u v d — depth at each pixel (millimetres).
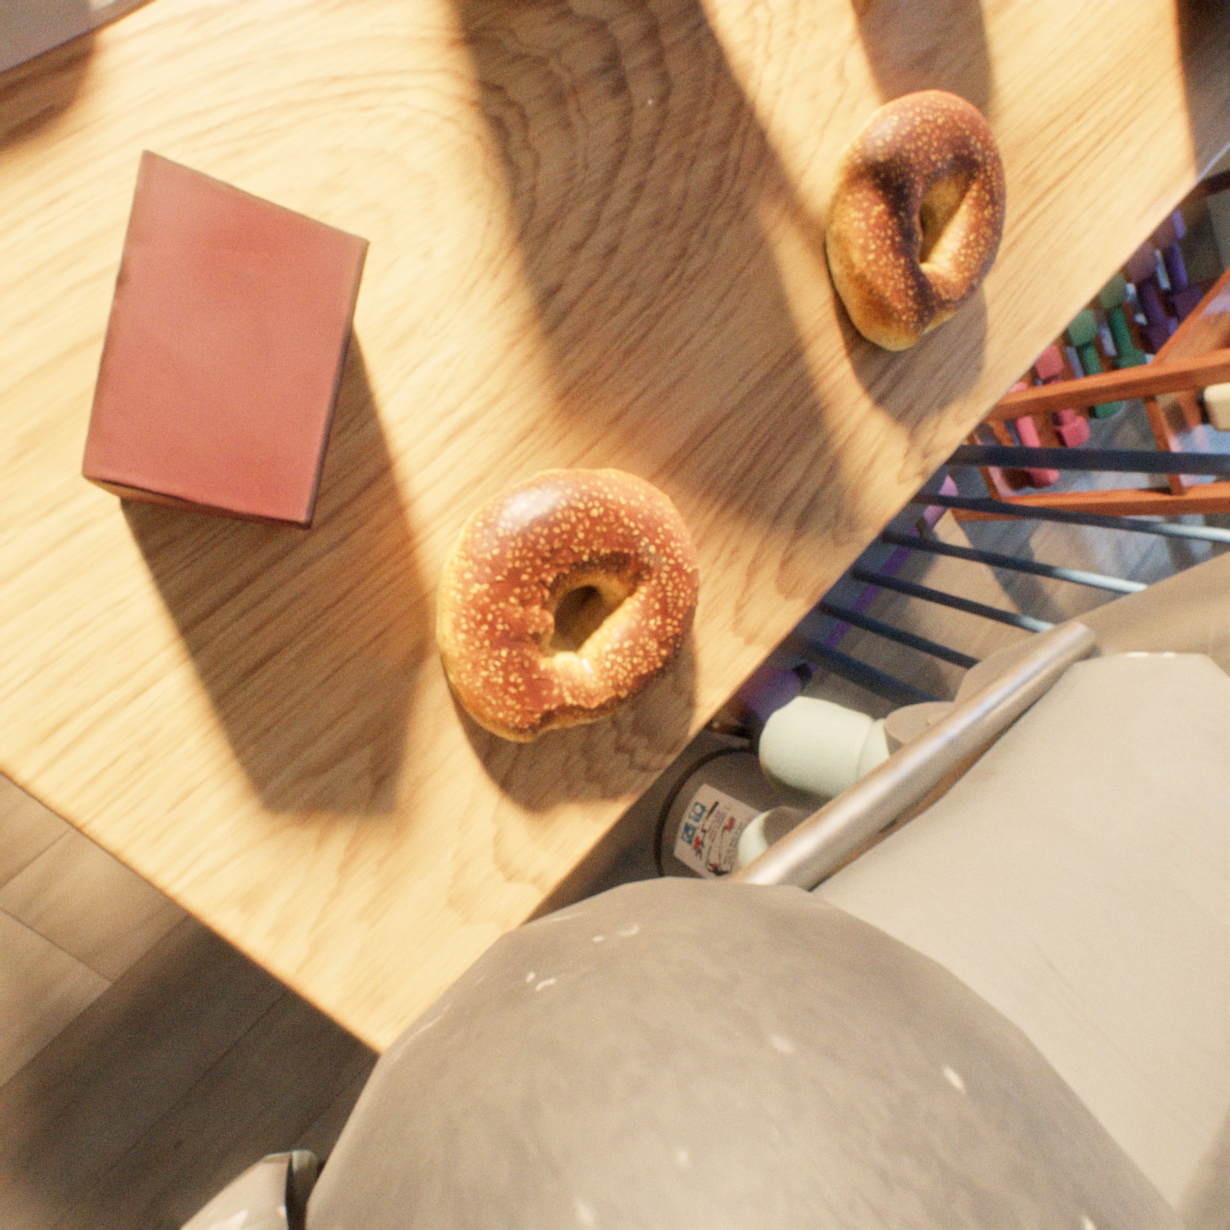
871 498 333
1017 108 350
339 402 222
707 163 273
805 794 95
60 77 183
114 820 206
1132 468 642
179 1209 928
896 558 1260
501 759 260
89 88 186
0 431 185
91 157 187
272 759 224
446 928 258
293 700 225
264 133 205
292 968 234
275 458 169
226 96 200
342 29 211
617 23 250
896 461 338
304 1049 981
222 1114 940
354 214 218
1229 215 1782
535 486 232
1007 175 352
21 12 177
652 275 267
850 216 286
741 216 283
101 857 845
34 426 188
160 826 212
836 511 324
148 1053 891
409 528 236
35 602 192
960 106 293
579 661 251
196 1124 926
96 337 192
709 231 277
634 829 864
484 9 229
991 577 1563
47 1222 860
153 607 205
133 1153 896
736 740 1277
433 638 244
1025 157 357
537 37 238
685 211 271
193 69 196
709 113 271
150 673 206
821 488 318
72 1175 867
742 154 280
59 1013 843
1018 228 360
